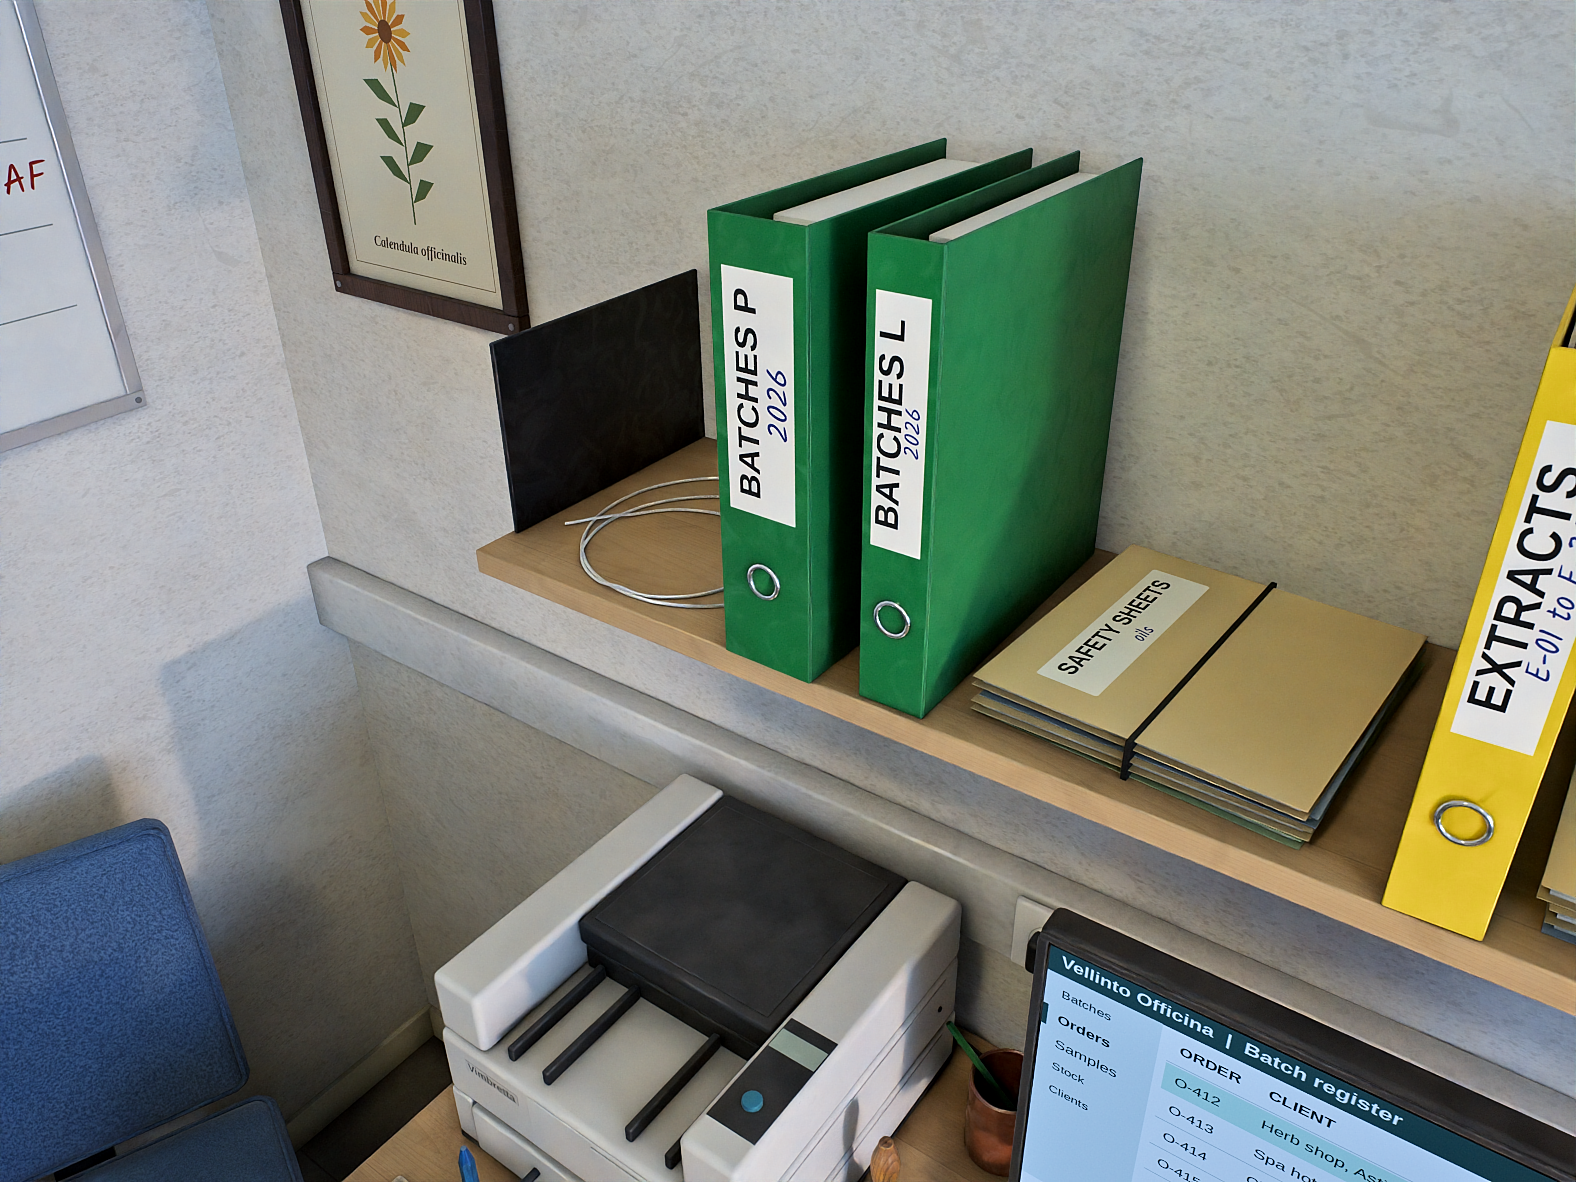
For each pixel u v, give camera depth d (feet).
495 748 5.724
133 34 4.531
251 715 5.798
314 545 5.818
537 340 3.336
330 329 5.116
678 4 3.459
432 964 7.152
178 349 5.010
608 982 4.014
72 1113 4.908
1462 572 2.839
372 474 5.381
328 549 5.878
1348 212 2.669
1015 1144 3.367
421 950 7.162
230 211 5.024
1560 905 2.107
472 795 6.038
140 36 4.553
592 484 3.682
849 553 2.795
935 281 2.227
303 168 4.776
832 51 3.238
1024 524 2.865
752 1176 3.223
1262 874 2.318
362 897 6.719
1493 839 2.028
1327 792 2.361
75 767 5.155
